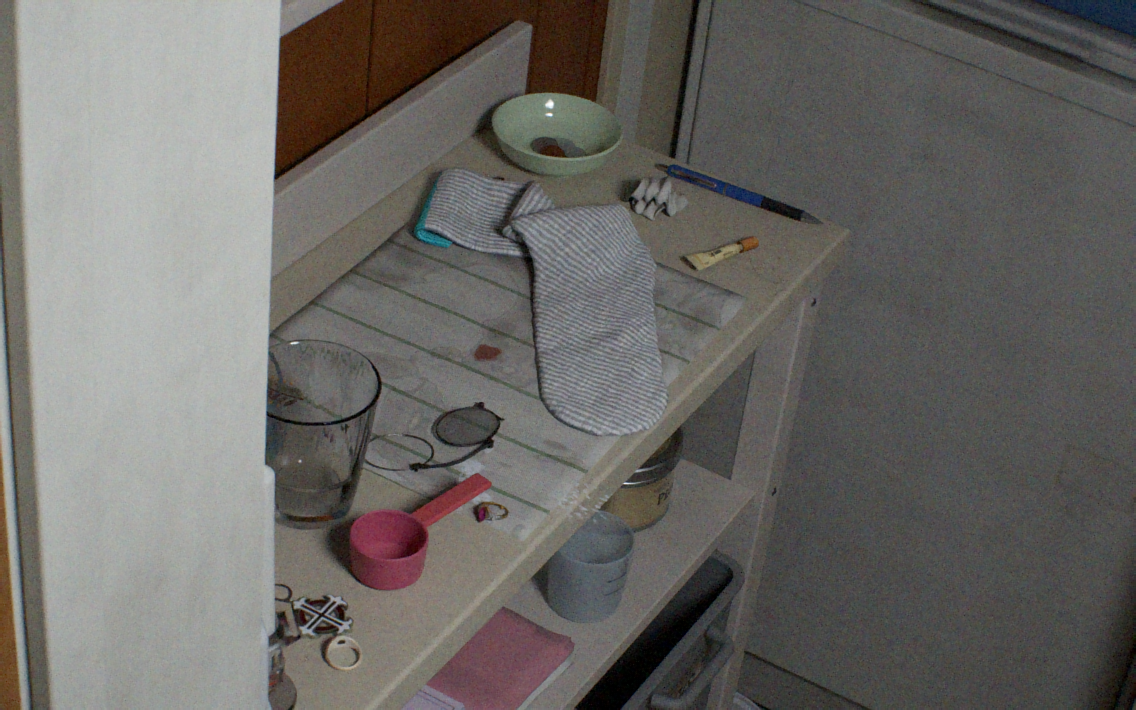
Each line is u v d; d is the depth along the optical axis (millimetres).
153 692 869
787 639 2426
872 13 1988
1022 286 2050
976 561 2236
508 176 1707
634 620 1687
